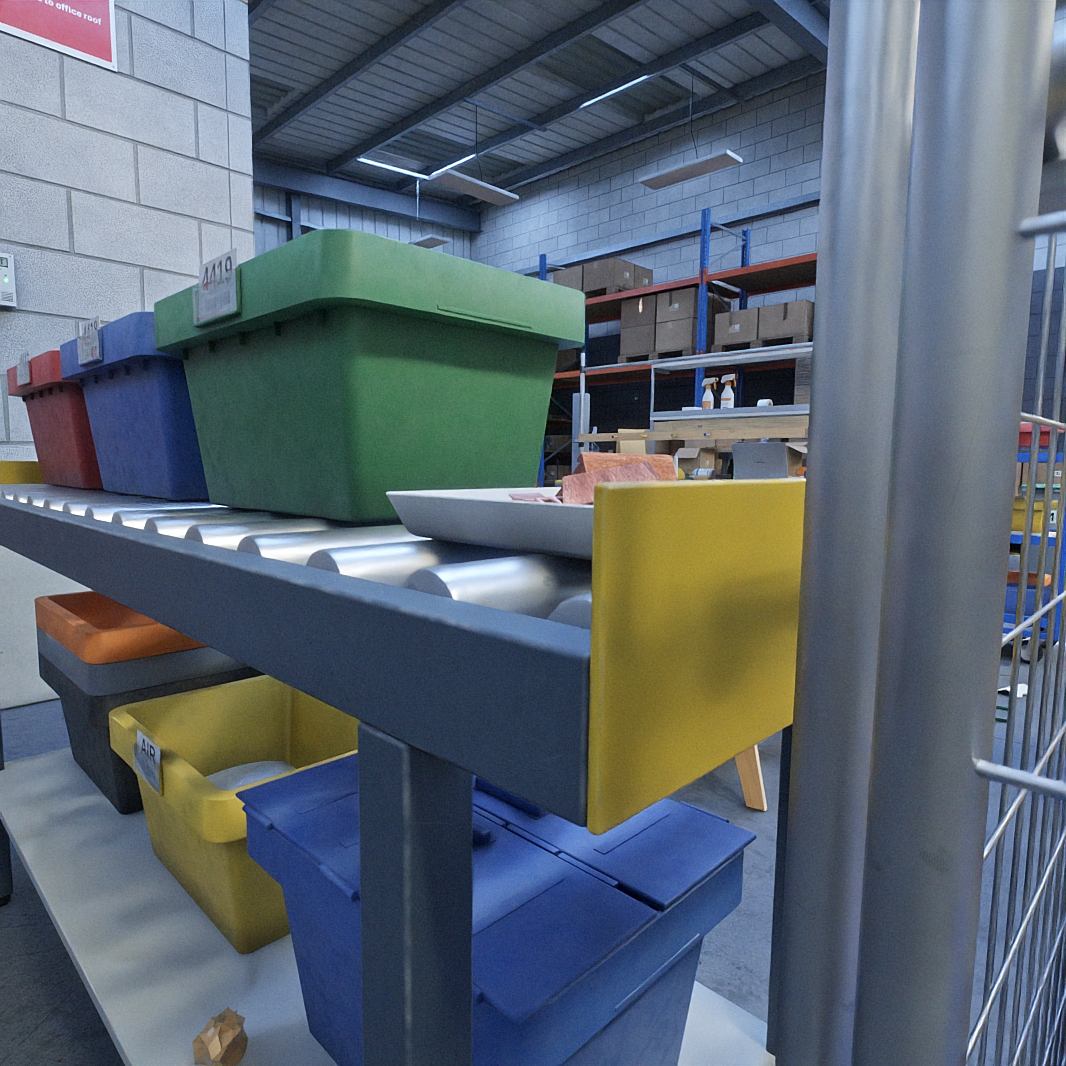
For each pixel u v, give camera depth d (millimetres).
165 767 840
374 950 331
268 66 8181
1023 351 128
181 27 2691
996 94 122
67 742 2111
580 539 364
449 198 13096
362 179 11894
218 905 850
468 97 8721
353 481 577
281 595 373
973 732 134
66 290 2500
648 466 503
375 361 565
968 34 122
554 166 11360
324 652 345
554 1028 440
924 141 130
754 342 8410
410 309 554
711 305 9282
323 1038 690
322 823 636
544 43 7842
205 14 2749
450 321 597
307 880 596
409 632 293
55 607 1241
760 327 8374
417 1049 320
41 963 1187
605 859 583
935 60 128
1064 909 596
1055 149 179
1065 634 462
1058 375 375
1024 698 2597
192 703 1089
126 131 2590
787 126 9173
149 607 529
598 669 222
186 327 700
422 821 311
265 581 386
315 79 8523
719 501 263
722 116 9799
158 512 707
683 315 9095
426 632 284
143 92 2619
